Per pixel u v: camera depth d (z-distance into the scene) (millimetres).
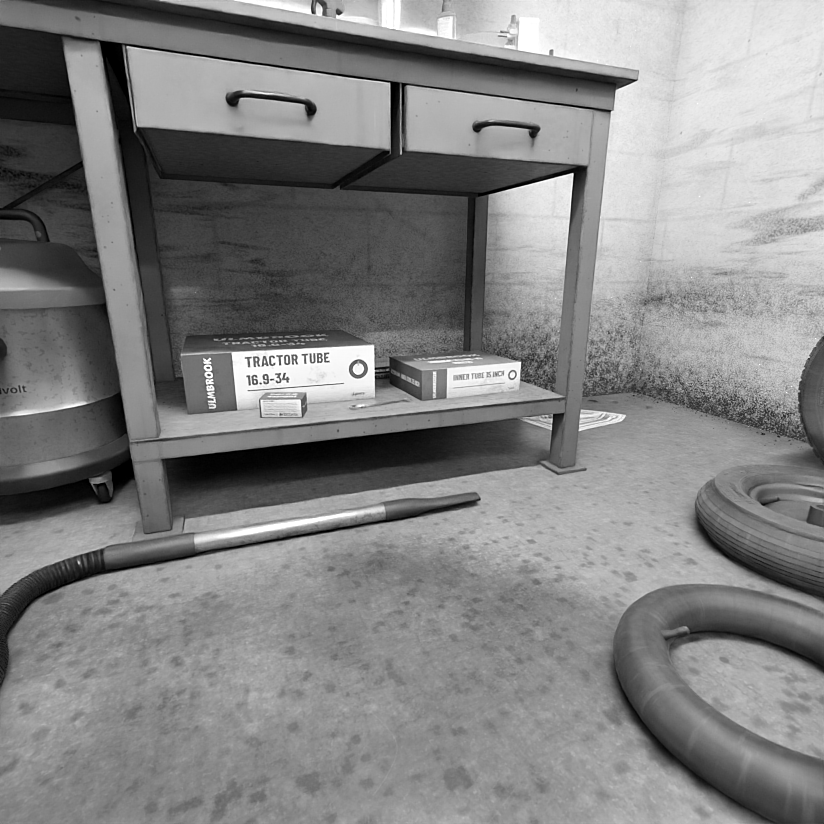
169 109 816
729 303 1731
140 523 1038
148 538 981
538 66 998
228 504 1139
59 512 1101
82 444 1081
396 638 731
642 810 504
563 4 1632
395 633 741
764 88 1565
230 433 1001
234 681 655
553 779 533
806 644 677
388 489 1217
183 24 804
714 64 1704
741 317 1697
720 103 1697
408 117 948
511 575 881
